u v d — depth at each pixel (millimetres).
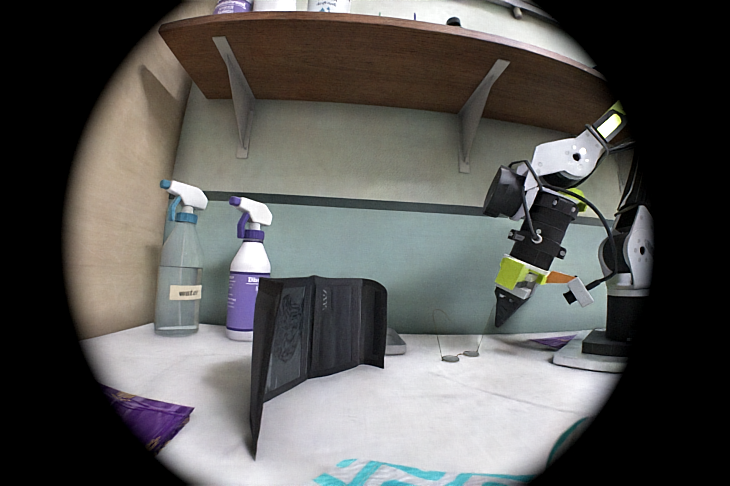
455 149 536
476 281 506
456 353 358
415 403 212
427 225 513
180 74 472
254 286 375
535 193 320
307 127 522
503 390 234
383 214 510
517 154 545
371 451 147
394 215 511
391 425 177
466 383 254
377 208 511
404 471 112
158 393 187
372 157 523
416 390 238
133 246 398
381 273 497
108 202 338
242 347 338
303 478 121
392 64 416
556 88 421
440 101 506
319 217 502
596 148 301
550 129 559
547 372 274
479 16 588
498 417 185
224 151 506
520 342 415
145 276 430
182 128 507
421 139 534
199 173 498
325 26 345
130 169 378
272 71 440
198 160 501
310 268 490
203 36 351
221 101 518
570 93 426
